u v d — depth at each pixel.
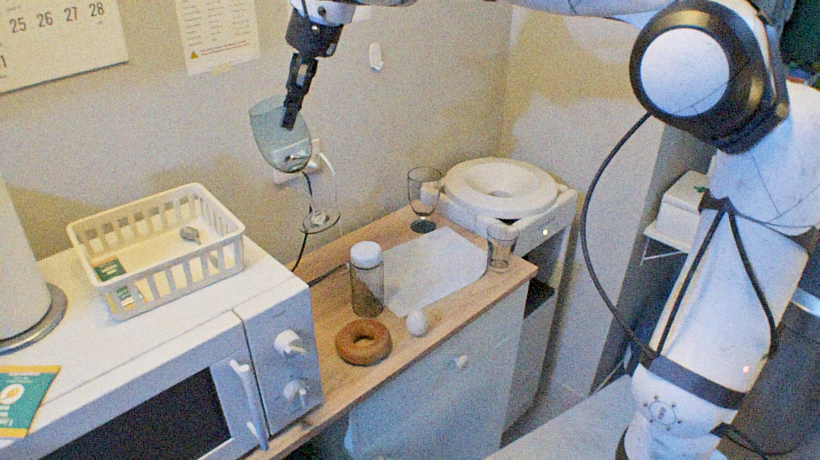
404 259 1.235
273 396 0.778
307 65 0.740
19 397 0.542
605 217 1.534
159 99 0.892
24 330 0.623
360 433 0.977
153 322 0.667
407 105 1.342
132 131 0.879
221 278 0.741
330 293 1.130
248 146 1.061
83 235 0.745
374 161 1.338
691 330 0.506
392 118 1.322
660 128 1.314
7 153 0.745
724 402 0.482
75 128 0.808
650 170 1.377
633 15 0.475
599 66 1.369
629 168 1.420
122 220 0.928
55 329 0.646
